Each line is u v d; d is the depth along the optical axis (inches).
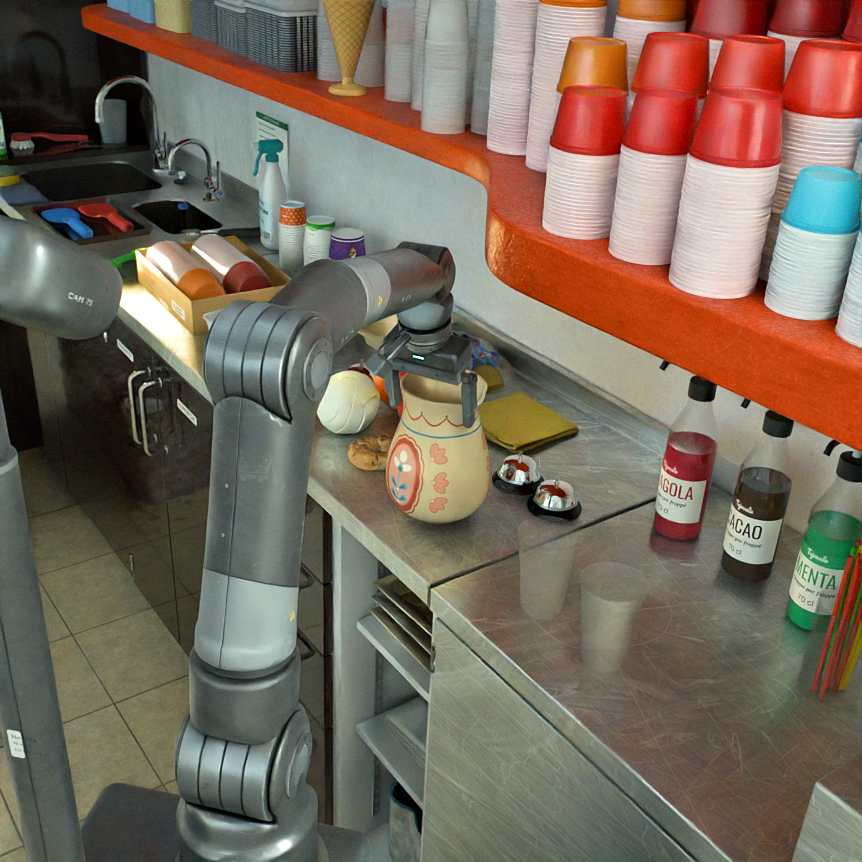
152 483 95.32
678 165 47.69
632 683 51.55
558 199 52.32
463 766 59.66
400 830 77.89
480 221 82.26
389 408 75.49
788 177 46.27
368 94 80.68
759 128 43.17
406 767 72.72
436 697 60.27
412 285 48.00
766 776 46.69
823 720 49.90
